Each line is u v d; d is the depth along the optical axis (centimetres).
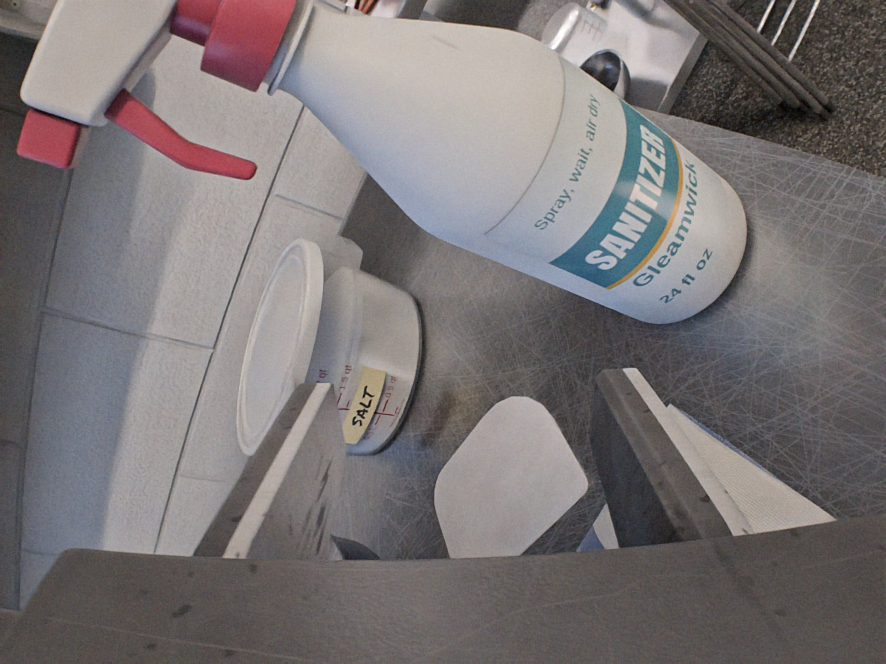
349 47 14.3
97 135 45.4
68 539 65.3
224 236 55.1
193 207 52.4
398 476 42.3
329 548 40.7
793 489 17.7
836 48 102.1
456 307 41.4
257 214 55.4
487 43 15.3
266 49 13.4
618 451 9.3
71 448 59.4
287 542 7.8
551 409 29.8
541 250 18.3
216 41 12.9
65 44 11.4
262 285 59.4
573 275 19.9
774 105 114.4
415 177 16.2
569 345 29.9
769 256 20.9
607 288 20.7
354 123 15.4
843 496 16.1
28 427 55.9
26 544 63.0
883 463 15.3
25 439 56.4
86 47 11.7
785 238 20.4
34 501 60.6
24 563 64.2
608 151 16.6
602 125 16.5
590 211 17.2
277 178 54.4
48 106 11.8
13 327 50.2
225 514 7.0
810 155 20.0
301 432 9.1
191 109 47.8
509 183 15.8
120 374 57.7
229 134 50.4
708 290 21.6
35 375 53.6
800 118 107.9
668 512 6.8
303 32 13.7
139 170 48.6
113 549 69.0
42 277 49.3
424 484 38.8
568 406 28.7
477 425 34.9
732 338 21.5
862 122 94.9
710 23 92.1
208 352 60.8
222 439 67.2
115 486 64.4
